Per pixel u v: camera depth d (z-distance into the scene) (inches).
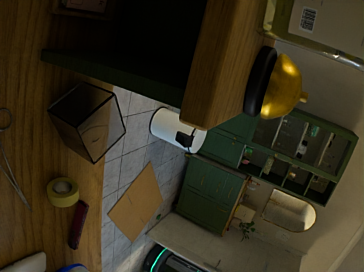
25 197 12.01
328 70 90.72
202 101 6.11
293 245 116.17
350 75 86.20
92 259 21.27
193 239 114.99
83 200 17.41
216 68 5.73
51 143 12.87
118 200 77.60
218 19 5.39
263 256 111.78
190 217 123.00
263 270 102.14
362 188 92.89
